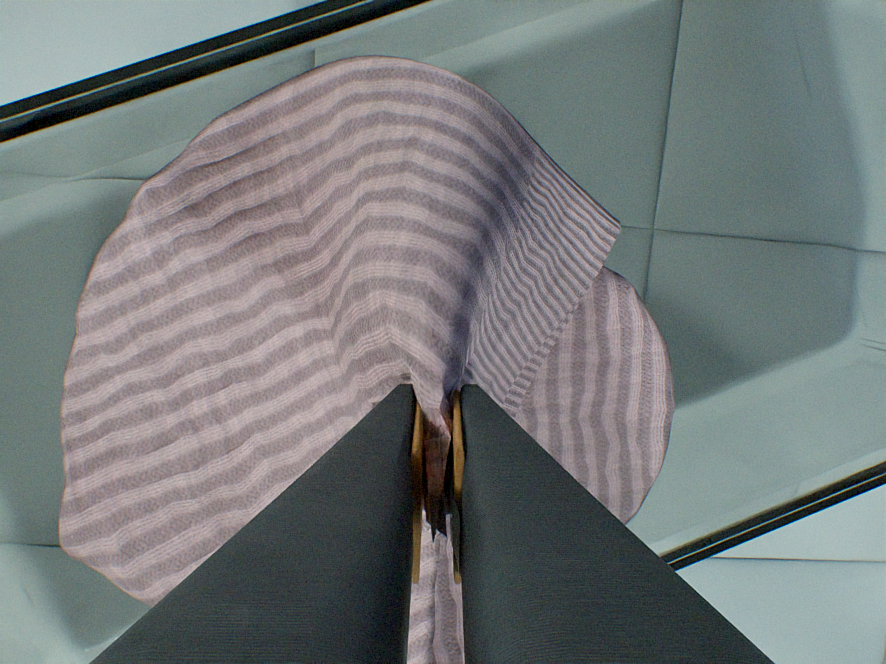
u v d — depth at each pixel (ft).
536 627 0.196
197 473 0.502
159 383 0.503
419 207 0.409
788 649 0.909
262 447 0.512
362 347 0.422
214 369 0.509
